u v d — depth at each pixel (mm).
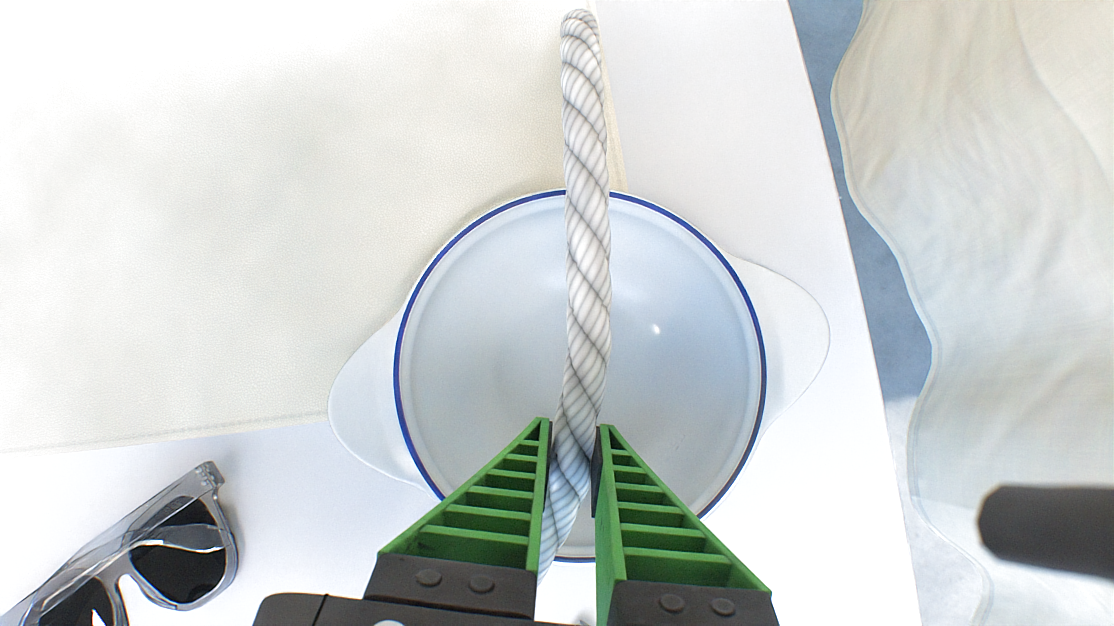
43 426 313
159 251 325
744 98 333
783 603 296
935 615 1049
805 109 331
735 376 273
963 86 219
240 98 336
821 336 250
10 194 333
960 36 217
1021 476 221
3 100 341
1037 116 192
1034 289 227
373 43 339
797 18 1213
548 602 299
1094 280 197
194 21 344
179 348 317
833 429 307
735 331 270
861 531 300
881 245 1145
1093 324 203
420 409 269
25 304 323
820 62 1198
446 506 154
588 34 207
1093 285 198
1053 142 192
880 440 306
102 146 335
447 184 326
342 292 320
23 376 317
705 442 280
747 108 332
